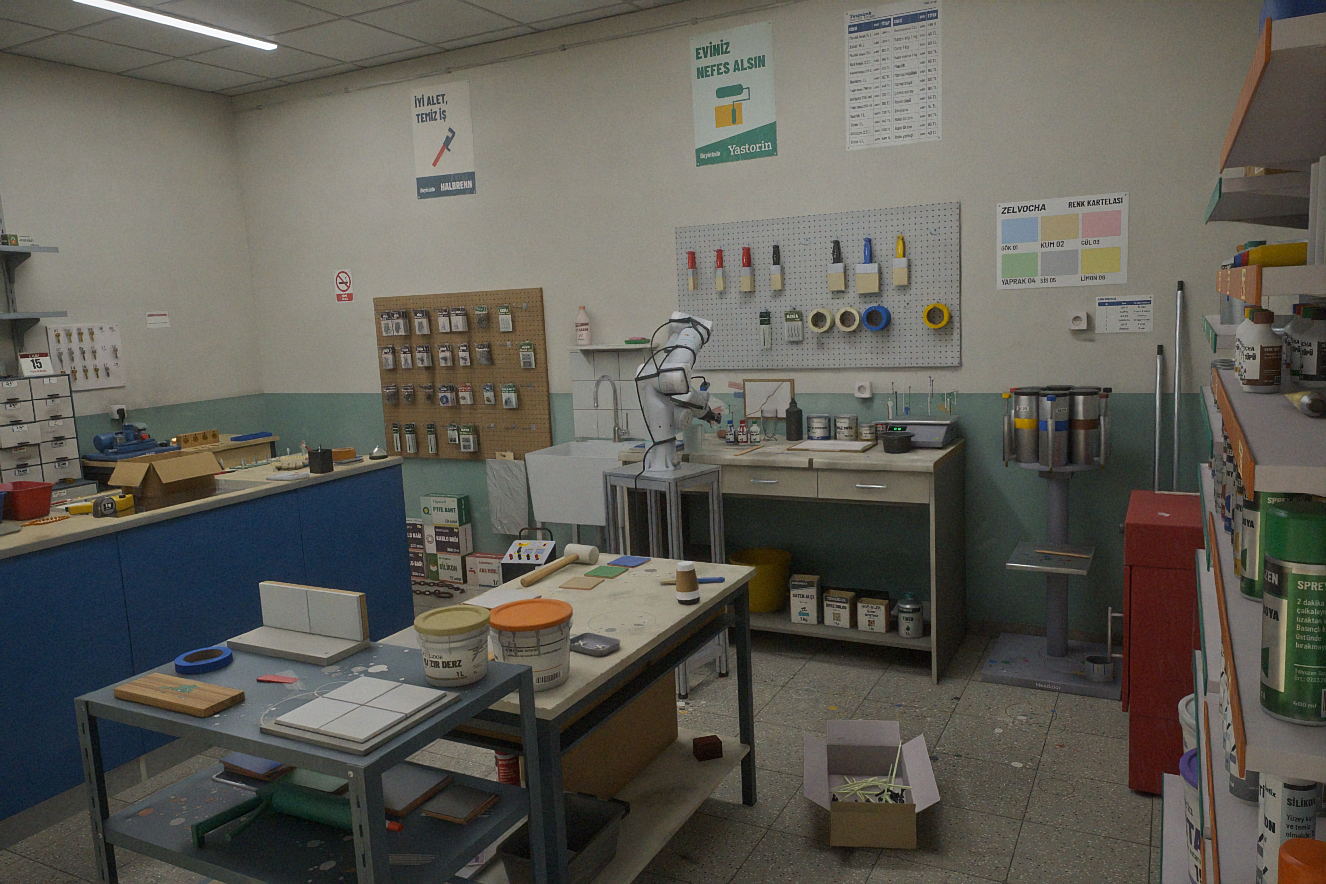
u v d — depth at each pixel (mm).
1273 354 1327
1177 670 2830
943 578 3901
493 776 3257
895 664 4058
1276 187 1640
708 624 2834
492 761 3364
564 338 5144
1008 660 3939
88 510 3374
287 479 3873
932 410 4292
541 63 4966
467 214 5323
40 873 2818
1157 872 2557
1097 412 3665
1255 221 2482
